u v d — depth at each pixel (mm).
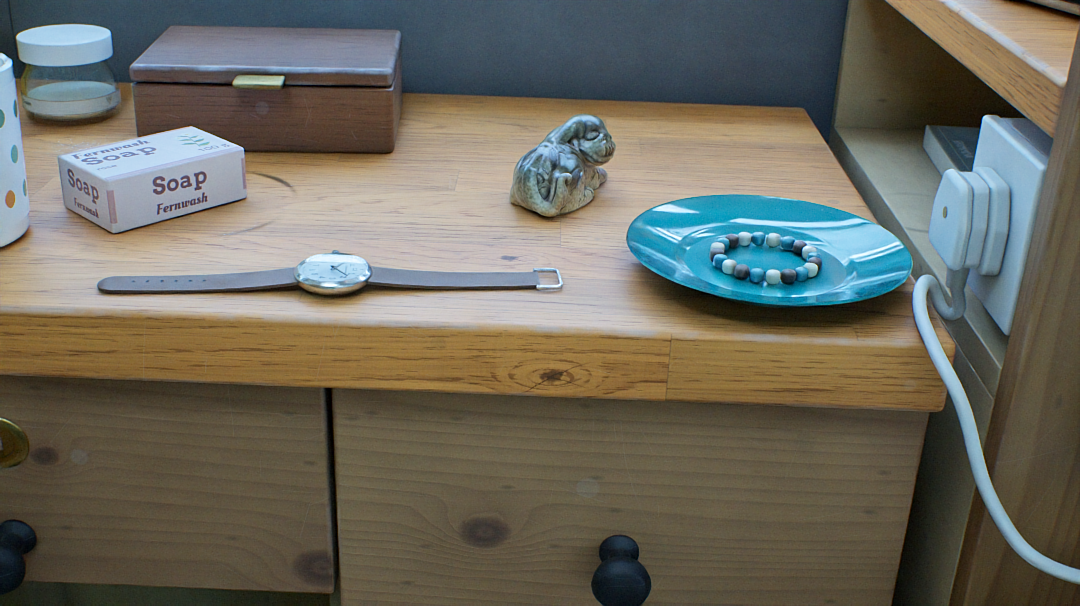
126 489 645
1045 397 569
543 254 664
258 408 621
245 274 618
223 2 933
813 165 819
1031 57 565
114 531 657
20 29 946
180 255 647
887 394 593
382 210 717
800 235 680
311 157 801
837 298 589
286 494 643
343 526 651
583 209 729
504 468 633
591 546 653
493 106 923
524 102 936
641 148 840
